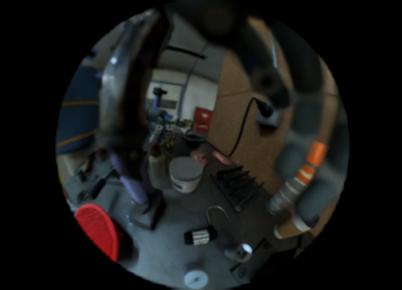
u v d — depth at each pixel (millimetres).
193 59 1183
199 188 203
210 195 184
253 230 82
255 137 317
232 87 437
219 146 595
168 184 189
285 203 89
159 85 1637
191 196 171
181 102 2191
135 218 62
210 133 736
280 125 201
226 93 504
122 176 54
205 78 2075
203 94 2331
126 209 77
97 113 202
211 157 407
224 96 529
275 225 71
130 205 90
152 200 100
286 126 178
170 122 259
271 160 236
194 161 216
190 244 55
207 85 2223
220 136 587
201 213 130
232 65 391
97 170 99
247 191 177
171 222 95
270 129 244
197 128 2220
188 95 2169
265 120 223
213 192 196
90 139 167
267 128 257
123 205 80
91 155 107
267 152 257
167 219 99
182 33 397
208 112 2648
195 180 163
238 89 390
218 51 820
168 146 396
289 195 88
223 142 551
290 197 83
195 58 1141
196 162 213
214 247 58
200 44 680
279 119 188
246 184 188
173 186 177
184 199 158
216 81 2251
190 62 1315
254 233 74
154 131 232
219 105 597
